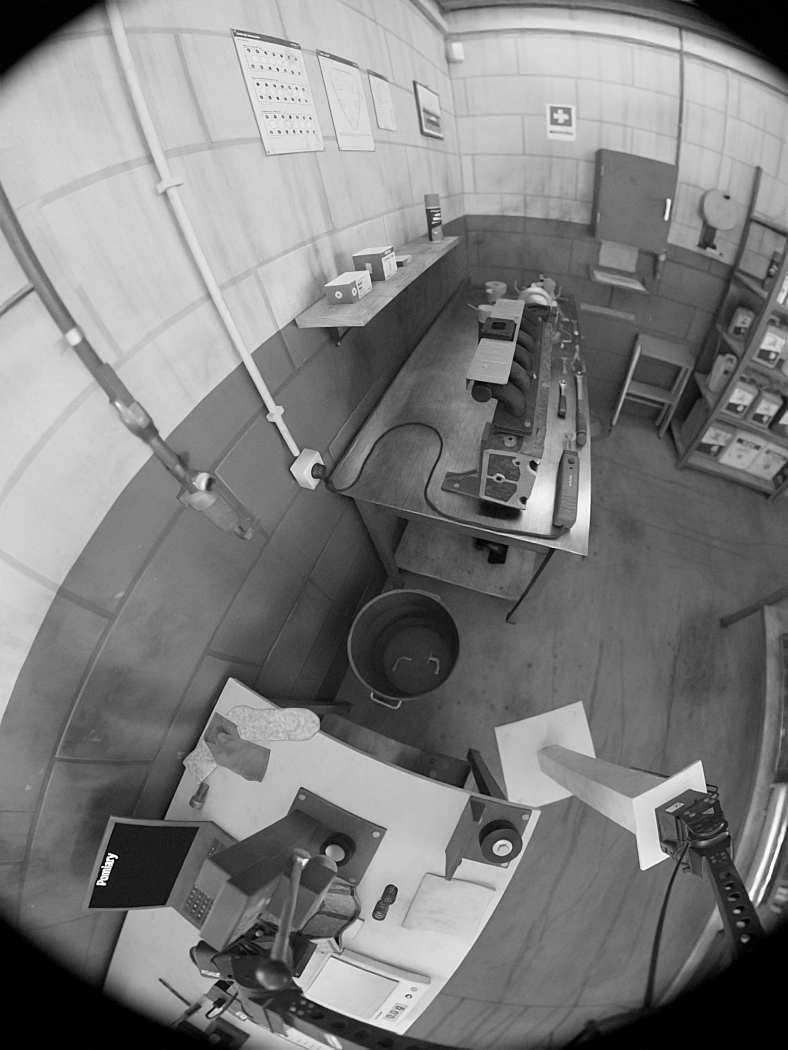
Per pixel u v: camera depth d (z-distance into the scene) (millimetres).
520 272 1658
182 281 348
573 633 1320
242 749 499
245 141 303
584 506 755
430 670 1344
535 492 805
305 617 937
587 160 919
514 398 604
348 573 1175
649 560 1434
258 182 374
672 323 1409
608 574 1449
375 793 442
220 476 538
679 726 907
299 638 925
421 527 1533
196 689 539
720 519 1448
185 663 508
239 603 647
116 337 291
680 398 1725
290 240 505
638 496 1676
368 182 637
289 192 444
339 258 661
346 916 260
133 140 163
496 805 390
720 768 691
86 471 300
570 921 463
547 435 917
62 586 279
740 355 992
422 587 1599
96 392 289
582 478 805
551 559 811
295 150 394
